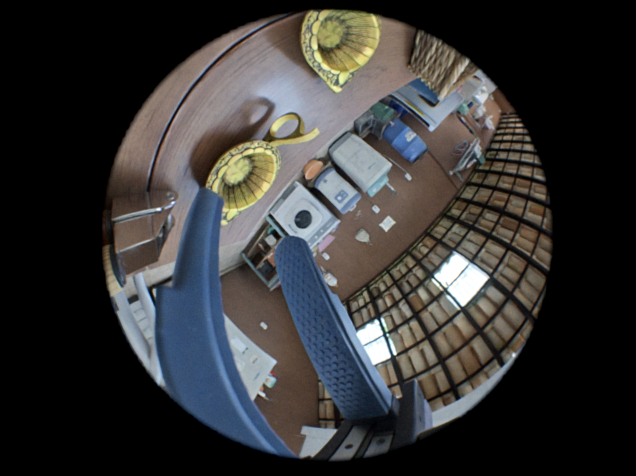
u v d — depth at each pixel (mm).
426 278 1724
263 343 1637
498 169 1167
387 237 2286
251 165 123
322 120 144
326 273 2428
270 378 929
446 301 1256
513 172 793
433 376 714
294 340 2093
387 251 2322
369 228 2320
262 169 131
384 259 2353
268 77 52
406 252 2360
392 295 2145
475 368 376
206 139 62
